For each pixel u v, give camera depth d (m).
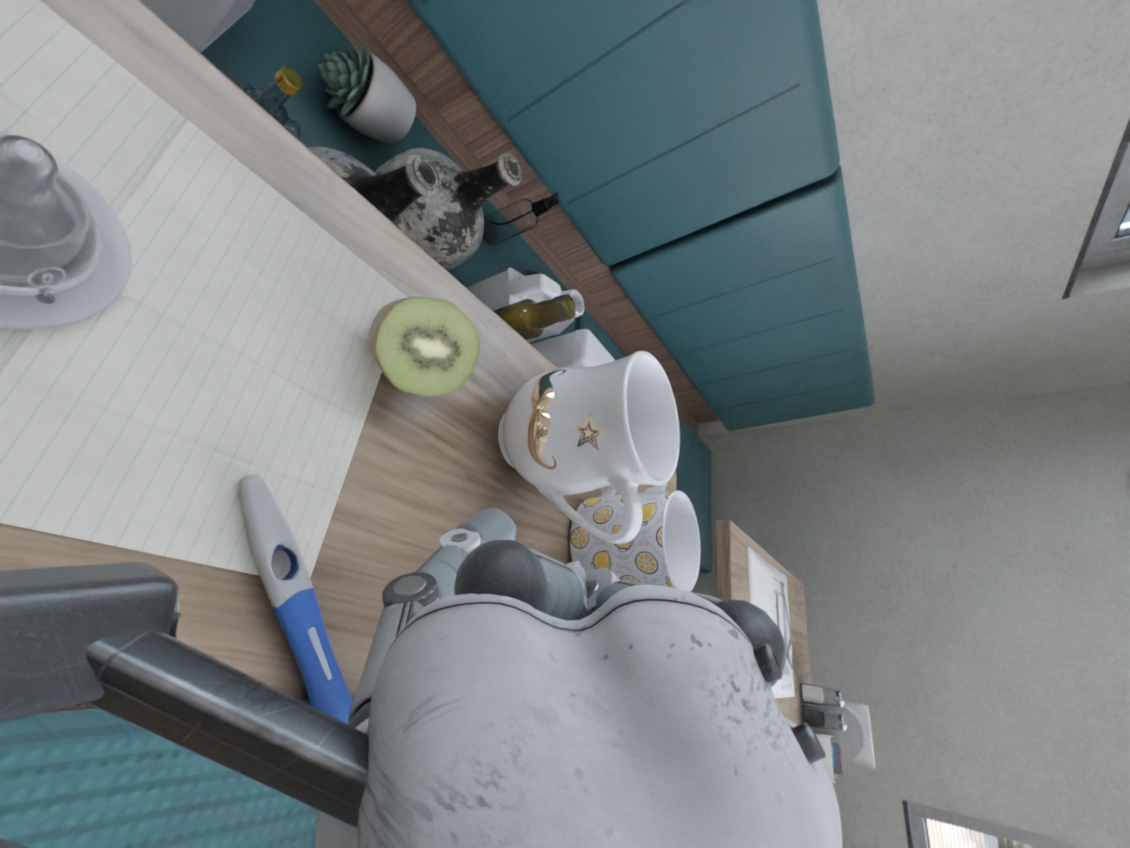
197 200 0.201
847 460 1.632
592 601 0.141
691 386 1.572
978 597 1.317
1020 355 1.269
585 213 0.923
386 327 0.235
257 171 0.224
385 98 0.566
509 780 0.067
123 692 0.072
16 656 0.065
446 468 0.297
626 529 0.283
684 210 0.901
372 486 0.253
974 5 0.635
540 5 0.633
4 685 0.064
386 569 0.254
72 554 0.158
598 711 0.076
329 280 0.247
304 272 0.236
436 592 0.162
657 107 0.738
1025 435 1.398
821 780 0.089
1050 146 0.784
